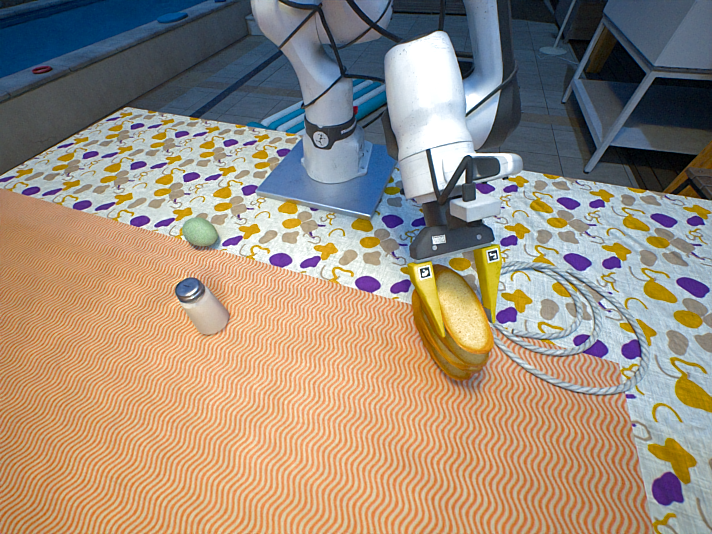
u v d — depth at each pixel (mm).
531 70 3621
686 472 379
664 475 377
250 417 434
